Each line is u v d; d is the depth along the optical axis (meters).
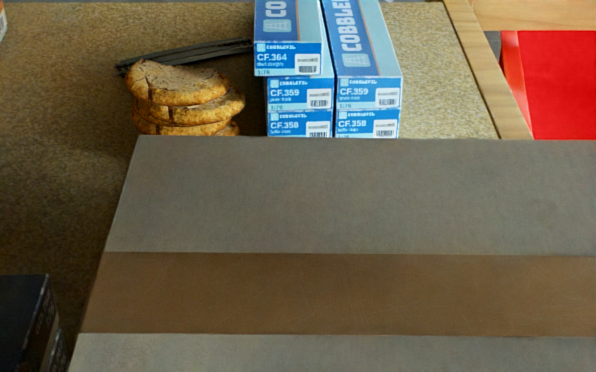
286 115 0.702
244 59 0.911
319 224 0.375
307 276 0.346
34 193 0.705
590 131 1.170
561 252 0.362
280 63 0.673
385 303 0.333
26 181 0.719
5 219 0.676
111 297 0.333
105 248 0.359
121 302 0.331
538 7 1.144
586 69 1.266
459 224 0.377
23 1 1.503
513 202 0.391
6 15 0.991
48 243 0.652
